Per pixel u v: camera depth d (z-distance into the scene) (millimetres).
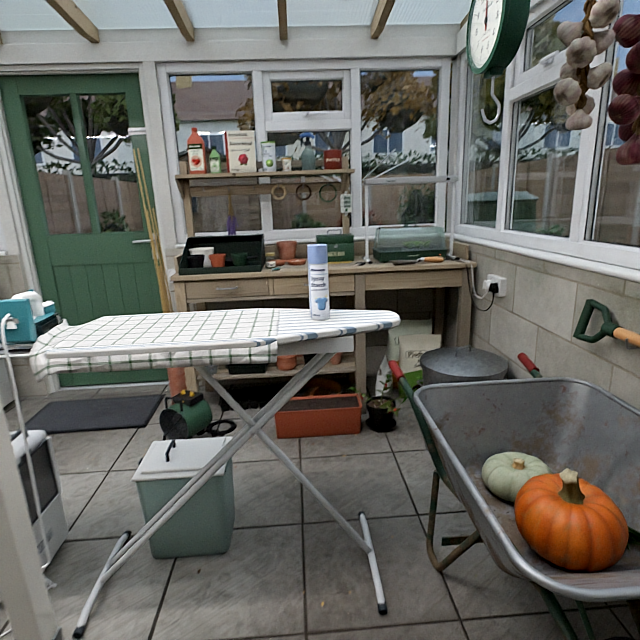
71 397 2977
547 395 1485
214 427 2510
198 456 1578
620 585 758
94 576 1527
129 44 2537
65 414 2714
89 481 2056
